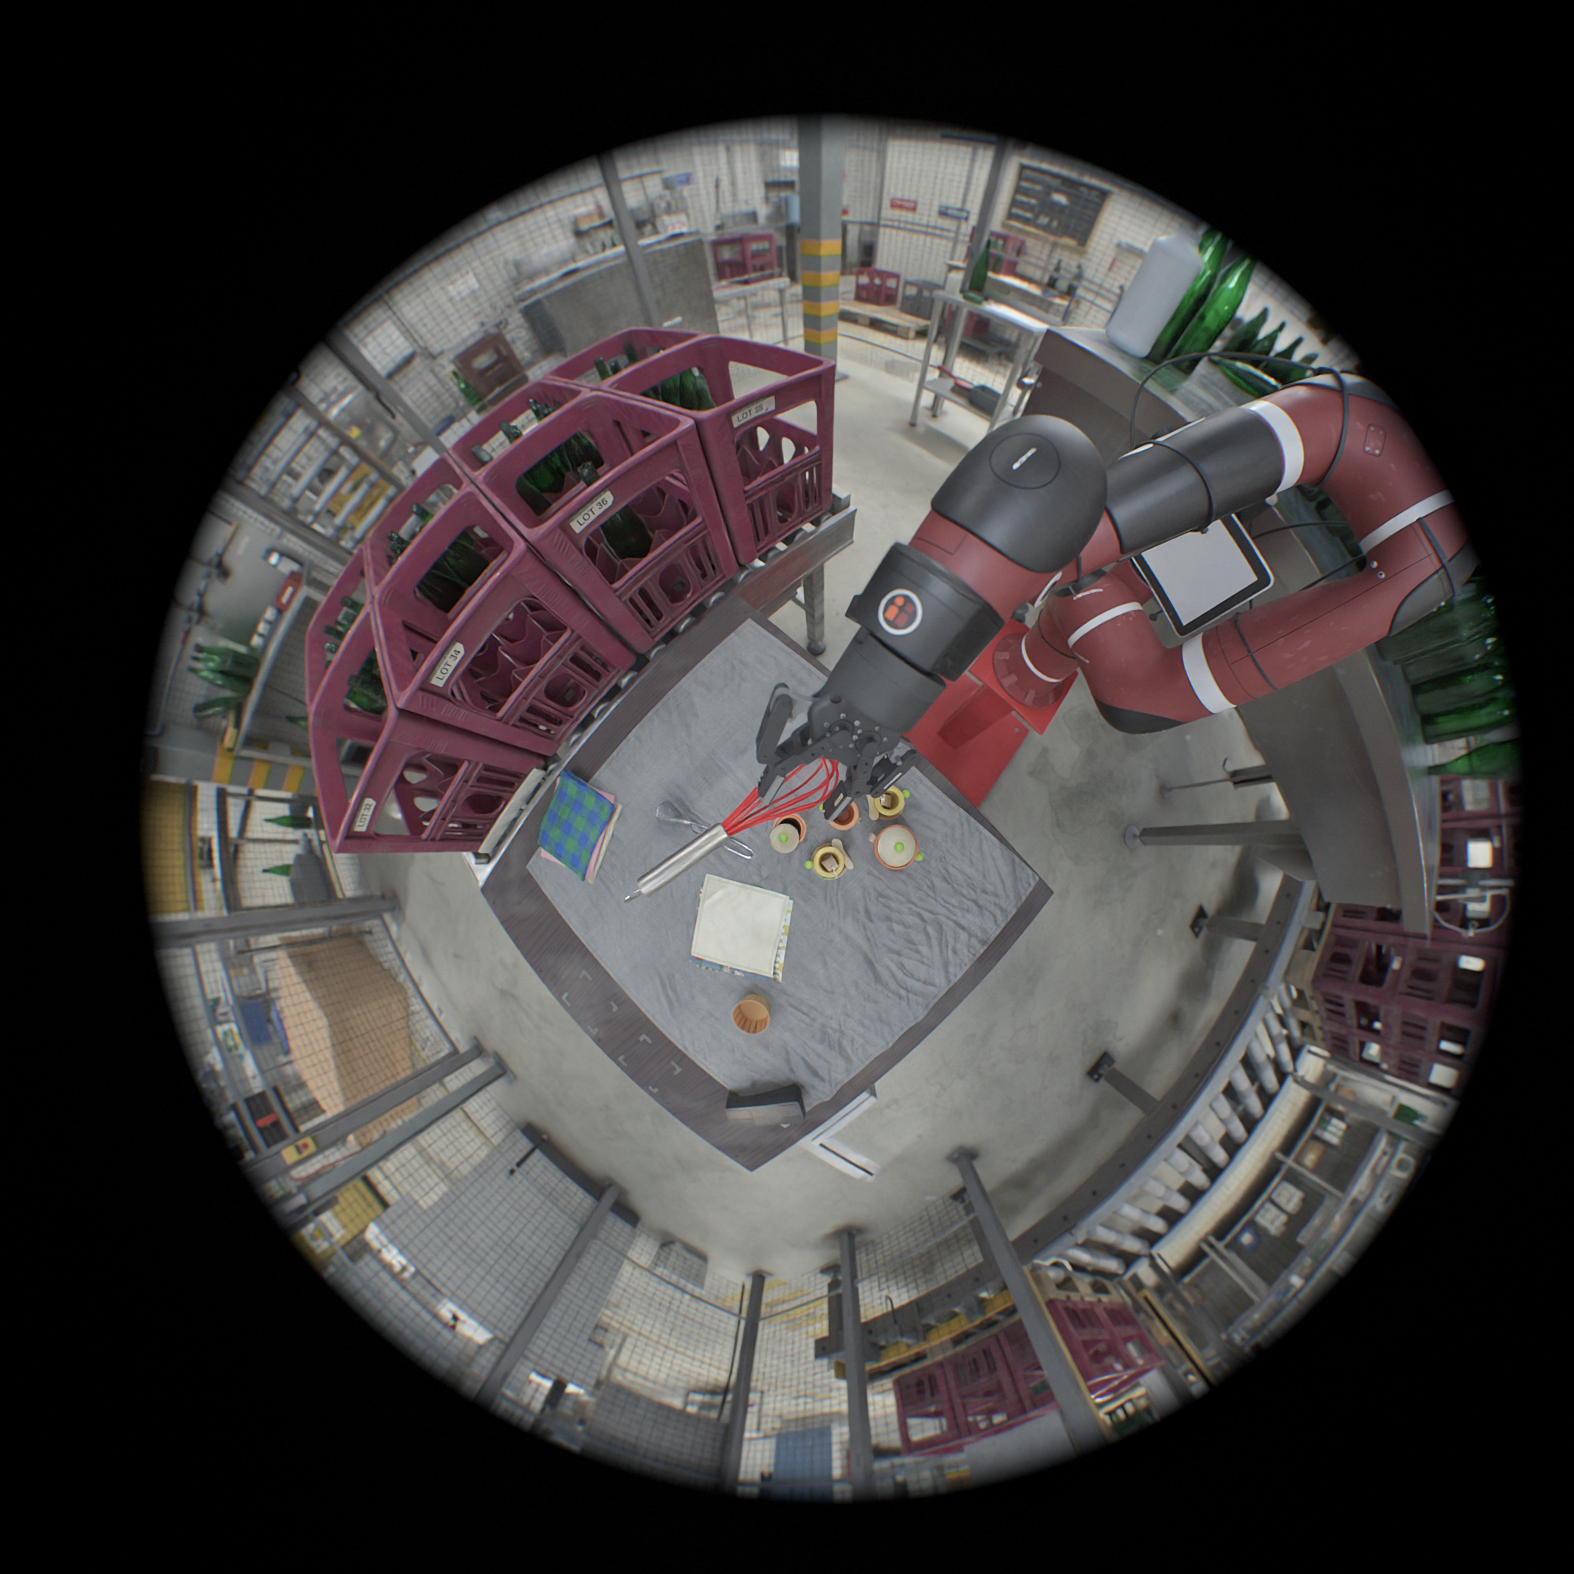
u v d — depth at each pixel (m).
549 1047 1.148
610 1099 1.136
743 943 0.598
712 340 0.361
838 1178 1.126
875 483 1.435
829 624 1.343
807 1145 1.144
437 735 0.348
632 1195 1.072
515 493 0.388
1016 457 0.115
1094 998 1.226
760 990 0.595
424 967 1.146
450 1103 0.747
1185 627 0.322
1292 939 0.747
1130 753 1.330
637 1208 1.062
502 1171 0.766
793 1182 1.119
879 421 1.504
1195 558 0.261
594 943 0.593
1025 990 1.227
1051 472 0.112
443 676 0.311
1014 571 0.151
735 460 0.414
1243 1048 0.704
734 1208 1.089
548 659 0.453
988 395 1.153
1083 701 1.344
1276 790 1.353
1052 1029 1.211
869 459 1.457
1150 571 0.334
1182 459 0.128
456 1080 1.085
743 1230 1.072
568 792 0.605
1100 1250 0.989
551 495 0.554
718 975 0.595
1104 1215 0.637
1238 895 1.283
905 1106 1.172
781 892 0.609
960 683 1.319
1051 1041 1.206
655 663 0.652
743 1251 1.051
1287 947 0.744
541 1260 0.540
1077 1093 1.179
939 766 1.286
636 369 0.341
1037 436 0.107
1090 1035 1.209
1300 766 0.363
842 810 0.329
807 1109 0.572
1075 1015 1.218
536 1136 1.058
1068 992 1.227
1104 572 0.376
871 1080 0.583
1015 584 0.157
